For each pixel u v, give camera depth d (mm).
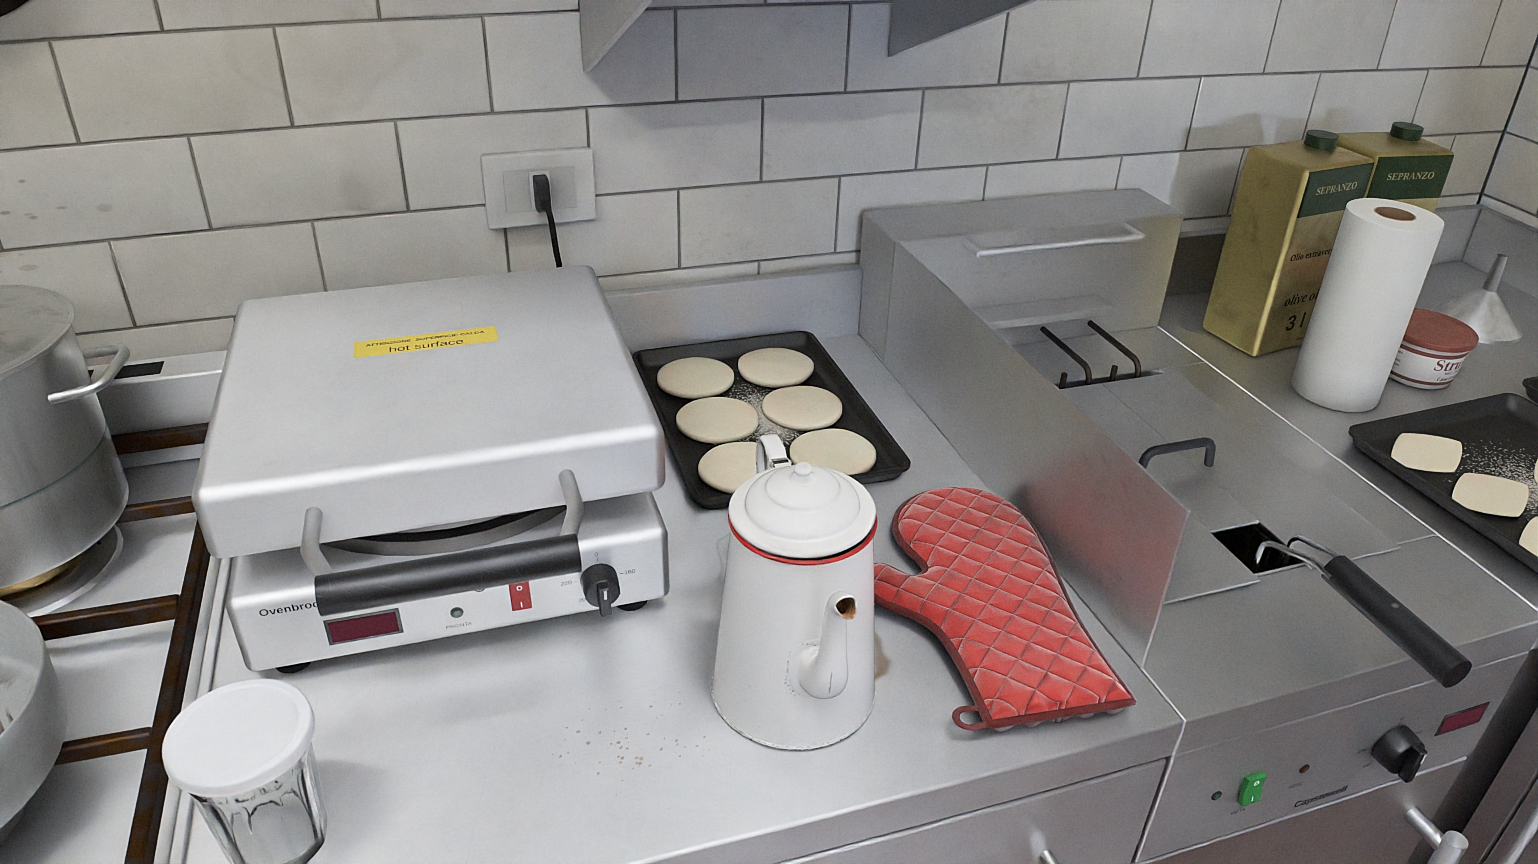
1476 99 1515
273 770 614
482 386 839
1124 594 863
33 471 852
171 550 1001
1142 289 1354
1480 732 991
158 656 881
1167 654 869
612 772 752
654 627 882
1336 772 934
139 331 1104
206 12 972
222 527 723
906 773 759
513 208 1142
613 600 838
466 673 830
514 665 839
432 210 1138
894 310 1234
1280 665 861
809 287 1295
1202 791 873
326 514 744
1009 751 778
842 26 1171
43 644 728
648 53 1122
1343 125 1463
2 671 786
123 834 730
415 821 711
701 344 1274
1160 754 820
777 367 1245
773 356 1268
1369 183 1280
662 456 810
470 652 850
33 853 713
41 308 893
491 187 1123
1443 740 973
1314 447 1151
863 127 1242
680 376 1220
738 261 1284
